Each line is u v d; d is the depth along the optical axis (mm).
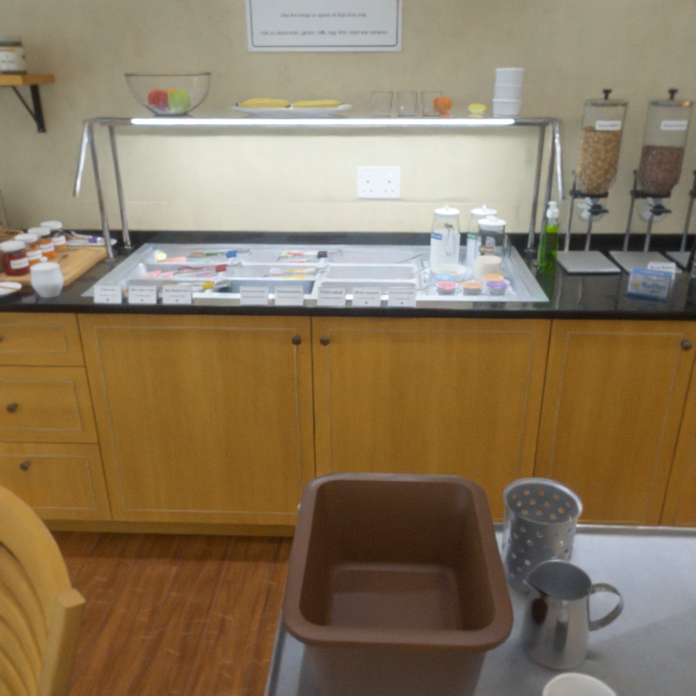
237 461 2239
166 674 1904
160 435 2213
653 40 2295
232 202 2576
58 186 2581
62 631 850
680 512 2240
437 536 1047
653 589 1025
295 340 2025
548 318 1959
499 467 2203
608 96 2145
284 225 2602
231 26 2336
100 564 2312
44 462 2275
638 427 2123
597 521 2266
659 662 904
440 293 2104
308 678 883
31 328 2082
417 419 2147
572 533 985
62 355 2113
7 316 2069
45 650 876
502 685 872
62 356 2115
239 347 2076
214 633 2037
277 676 884
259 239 2606
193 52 2374
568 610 862
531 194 2514
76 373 2136
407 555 1060
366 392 2117
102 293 2019
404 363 2072
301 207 2571
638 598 1009
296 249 2573
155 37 2360
